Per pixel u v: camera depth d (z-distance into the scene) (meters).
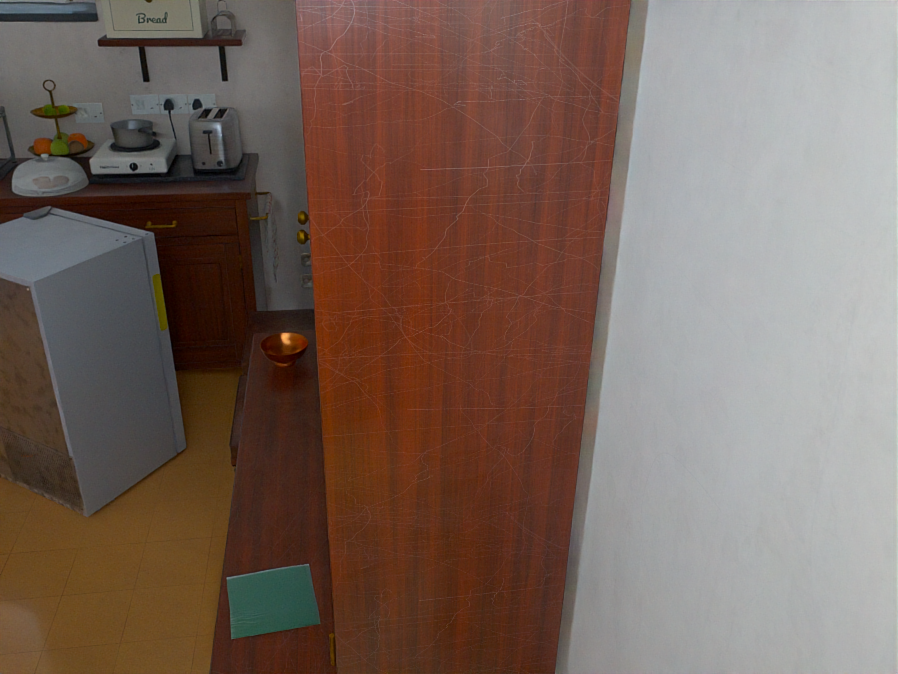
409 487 0.927
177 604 2.419
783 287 0.531
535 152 0.768
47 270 2.404
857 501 0.466
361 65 0.710
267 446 1.651
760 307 0.561
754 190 0.561
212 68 3.281
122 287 2.623
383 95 0.724
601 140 0.772
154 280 2.753
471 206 0.783
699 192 0.643
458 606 1.022
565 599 1.098
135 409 2.799
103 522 2.727
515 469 0.936
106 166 3.027
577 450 0.936
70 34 3.153
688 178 0.661
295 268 3.719
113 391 2.693
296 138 3.454
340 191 0.759
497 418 0.900
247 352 2.830
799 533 0.527
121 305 2.637
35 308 2.380
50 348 2.438
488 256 0.810
